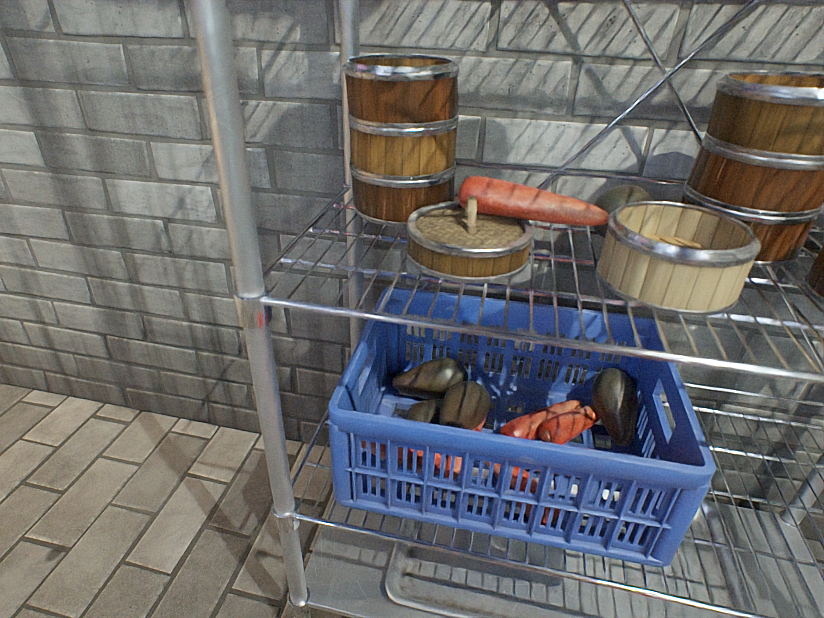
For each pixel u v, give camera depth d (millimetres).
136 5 757
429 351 840
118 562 932
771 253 543
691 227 535
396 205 609
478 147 756
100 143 894
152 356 1145
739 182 521
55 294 1113
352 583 783
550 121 714
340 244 889
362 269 537
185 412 1221
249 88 784
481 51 690
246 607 866
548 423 698
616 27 639
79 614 854
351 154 621
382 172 592
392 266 889
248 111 803
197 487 1074
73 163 928
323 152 814
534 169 695
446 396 687
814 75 542
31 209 1005
